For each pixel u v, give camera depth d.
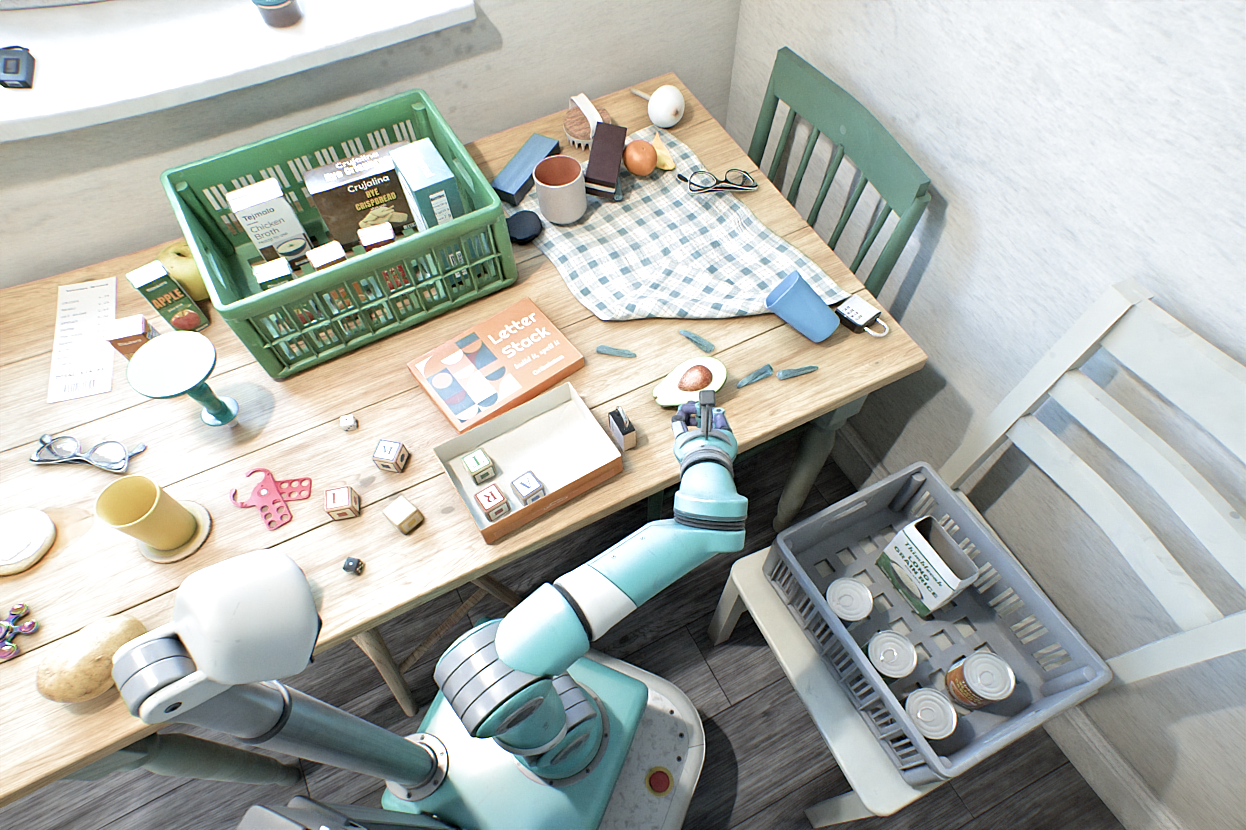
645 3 1.349
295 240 1.170
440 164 1.040
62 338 1.162
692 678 1.611
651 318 1.163
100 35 1.123
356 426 1.072
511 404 1.072
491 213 1.053
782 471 1.850
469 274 1.135
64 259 1.244
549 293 1.192
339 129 1.160
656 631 1.661
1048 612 1.060
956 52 1.048
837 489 1.823
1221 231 0.848
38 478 1.046
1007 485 1.341
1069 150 0.959
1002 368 1.225
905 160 1.123
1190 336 0.870
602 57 1.394
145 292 1.066
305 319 1.126
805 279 1.193
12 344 1.158
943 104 1.104
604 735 1.095
